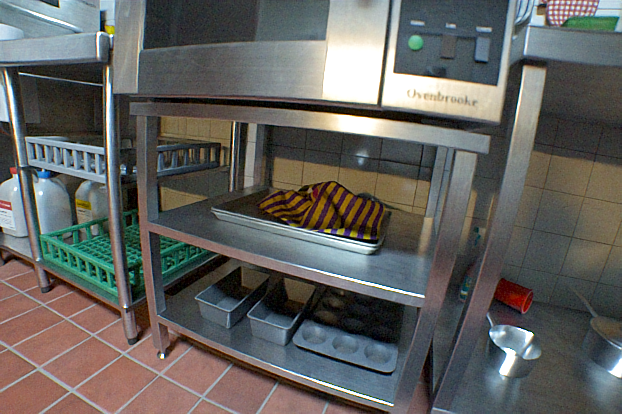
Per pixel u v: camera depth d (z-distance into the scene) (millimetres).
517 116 395
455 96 374
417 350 531
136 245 1152
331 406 737
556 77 452
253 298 855
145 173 657
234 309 752
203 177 1396
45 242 943
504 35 335
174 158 941
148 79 530
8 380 646
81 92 1348
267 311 835
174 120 1386
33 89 869
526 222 988
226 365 831
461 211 456
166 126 1410
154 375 743
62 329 832
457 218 460
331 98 428
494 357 649
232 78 471
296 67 434
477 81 359
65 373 689
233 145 1203
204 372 790
